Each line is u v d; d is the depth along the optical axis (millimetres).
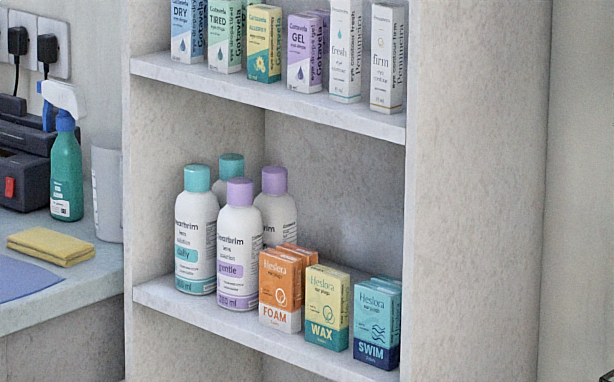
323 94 2208
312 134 2566
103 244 2631
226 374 2653
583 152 2244
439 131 2082
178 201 2418
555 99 2262
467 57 2104
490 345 2248
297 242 2623
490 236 2207
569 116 2251
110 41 2869
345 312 2239
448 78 2080
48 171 2781
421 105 2045
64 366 2516
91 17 2894
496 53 2153
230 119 2570
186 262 2421
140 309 2482
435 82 2060
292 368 2674
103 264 2546
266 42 2245
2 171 2765
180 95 2478
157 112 2447
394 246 2487
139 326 2486
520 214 2255
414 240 2077
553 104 2266
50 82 2710
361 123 2106
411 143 2056
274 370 2703
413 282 2089
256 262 2369
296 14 2214
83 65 2928
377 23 2107
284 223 2405
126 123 2413
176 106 2475
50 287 2451
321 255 2592
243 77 2288
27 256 2573
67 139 2706
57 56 2971
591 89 2220
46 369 2489
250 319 2348
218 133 2554
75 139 2718
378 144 2478
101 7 2872
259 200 2413
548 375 2341
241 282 2360
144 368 2508
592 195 2245
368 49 2461
